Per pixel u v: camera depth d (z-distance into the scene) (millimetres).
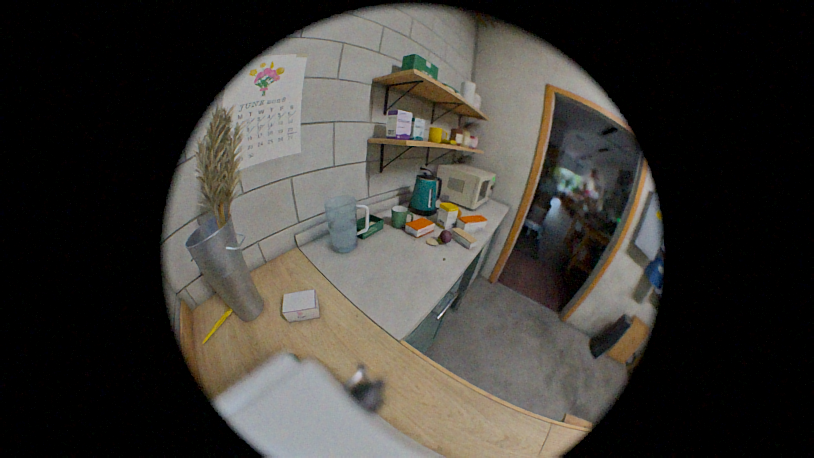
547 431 190
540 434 190
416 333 632
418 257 714
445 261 711
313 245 706
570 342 1247
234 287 297
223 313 347
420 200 994
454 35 584
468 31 605
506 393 947
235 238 298
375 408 101
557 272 2230
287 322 407
